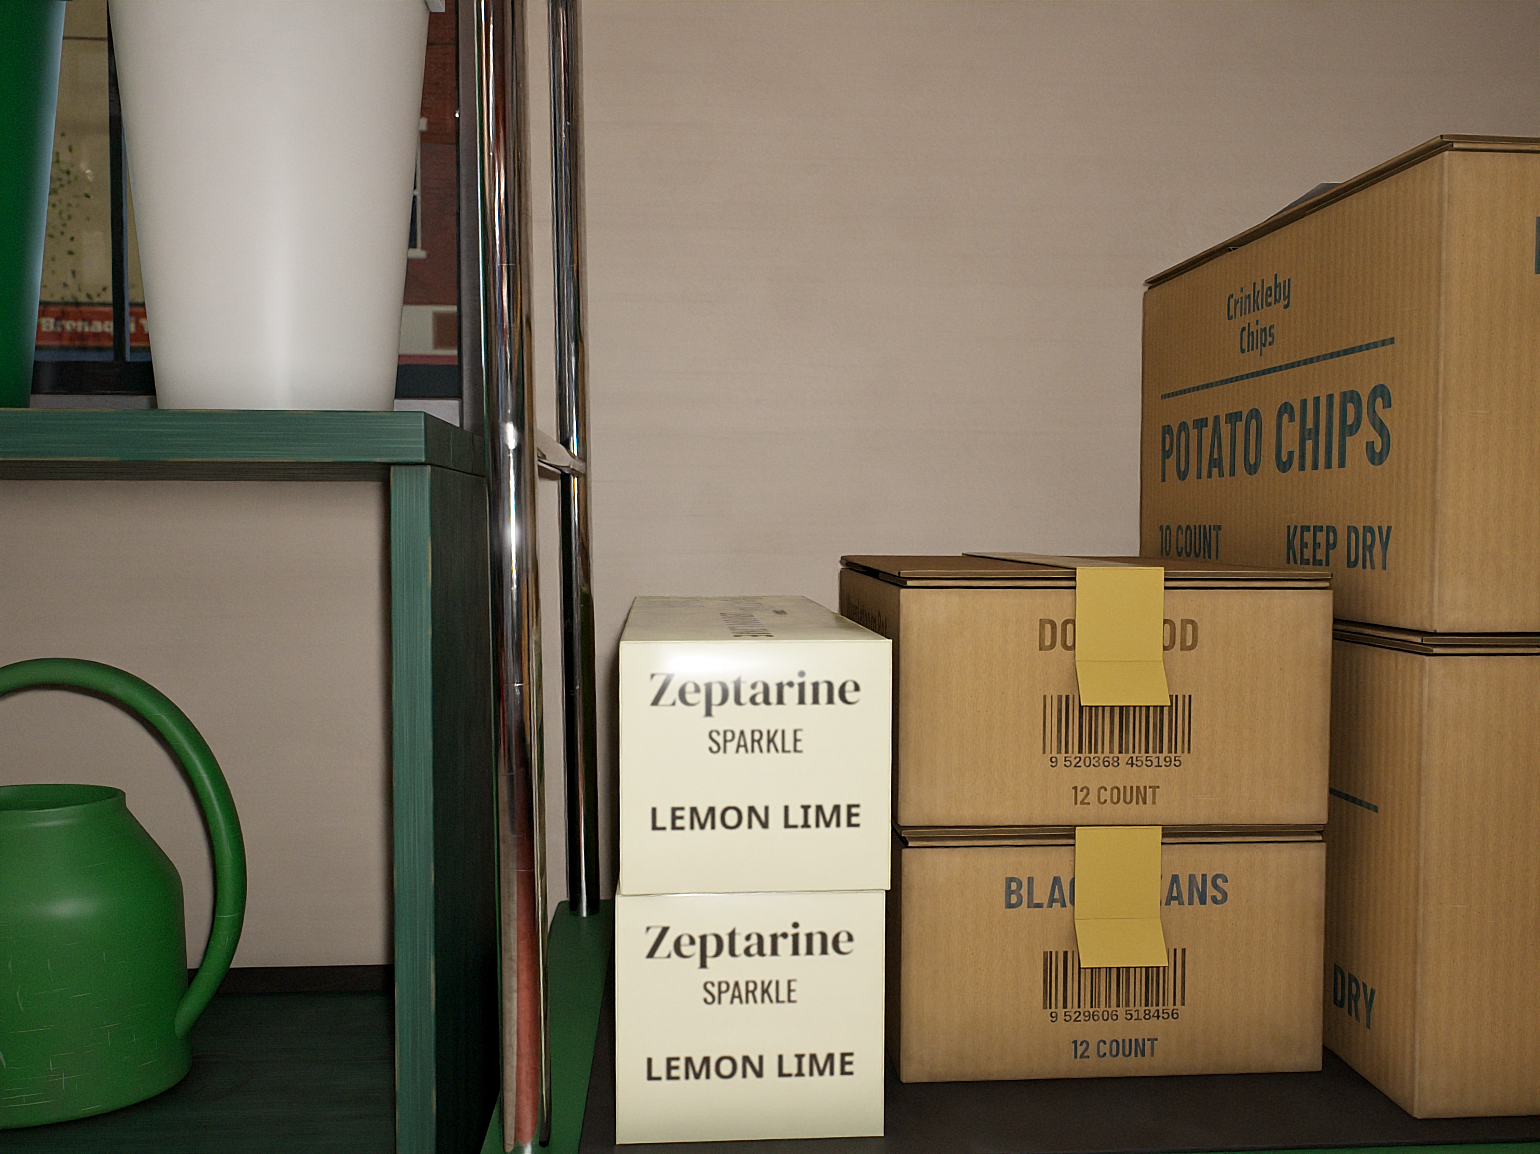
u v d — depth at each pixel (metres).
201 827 1.093
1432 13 1.136
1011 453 1.127
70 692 1.081
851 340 1.113
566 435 1.010
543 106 1.087
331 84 0.817
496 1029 1.037
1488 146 0.646
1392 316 0.691
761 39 1.097
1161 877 0.718
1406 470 0.678
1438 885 0.665
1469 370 0.651
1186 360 0.956
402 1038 0.773
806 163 1.104
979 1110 0.681
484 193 0.610
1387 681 0.695
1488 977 0.670
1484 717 0.663
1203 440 0.927
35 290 0.899
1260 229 0.846
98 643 1.081
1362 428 0.720
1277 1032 0.726
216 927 0.907
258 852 1.097
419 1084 0.775
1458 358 0.650
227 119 0.798
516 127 0.608
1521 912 0.669
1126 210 1.125
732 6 1.094
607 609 1.108
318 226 0.824
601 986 0.871
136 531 1.079
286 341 0.823
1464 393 0.651
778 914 0.643
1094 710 0.709
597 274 1.096
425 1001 0.773
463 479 0.878
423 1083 0.775
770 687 0.636
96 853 0.876
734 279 1.104
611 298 1.098
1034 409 1.126
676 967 0.641
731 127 1.099
